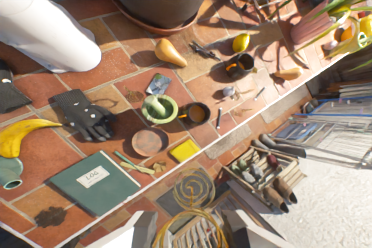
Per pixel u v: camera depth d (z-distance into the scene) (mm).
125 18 305
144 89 326
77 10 274
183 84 362
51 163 269
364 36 511
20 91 243
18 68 247
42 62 250
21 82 249
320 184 749
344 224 552
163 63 340
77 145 283
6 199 248
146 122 330
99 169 284
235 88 420
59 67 252
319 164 870
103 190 288
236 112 425
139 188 314
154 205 949
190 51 362
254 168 876
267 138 1202
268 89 470
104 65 294
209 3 378
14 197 252
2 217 247
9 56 242
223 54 400
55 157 271
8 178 166
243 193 956
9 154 234
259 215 801
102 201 288
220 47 396
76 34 221
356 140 902
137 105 321
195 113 364
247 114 441
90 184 279
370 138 795
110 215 852
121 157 307
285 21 487
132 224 52
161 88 328
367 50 1175
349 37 571
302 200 717
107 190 291
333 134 1060
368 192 610
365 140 869
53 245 275
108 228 851
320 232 566
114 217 861
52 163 270
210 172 1100
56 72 262
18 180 160
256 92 451
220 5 390
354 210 577
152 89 323
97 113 272
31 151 258
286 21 489
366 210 559
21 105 247
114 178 295
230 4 402
